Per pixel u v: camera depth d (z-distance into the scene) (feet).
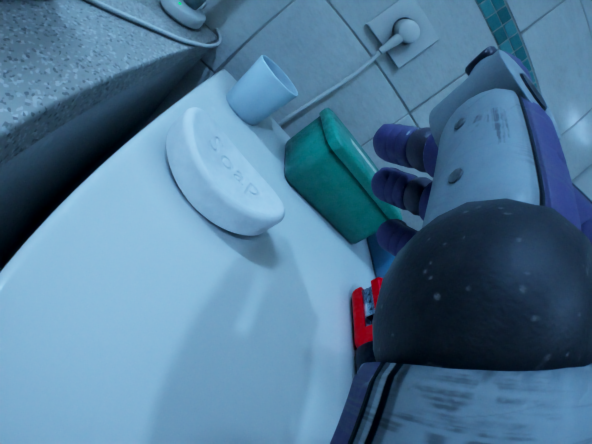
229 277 0.526
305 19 1.206
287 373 0.485
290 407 0.434
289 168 0.993
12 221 0.541
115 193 0.424
